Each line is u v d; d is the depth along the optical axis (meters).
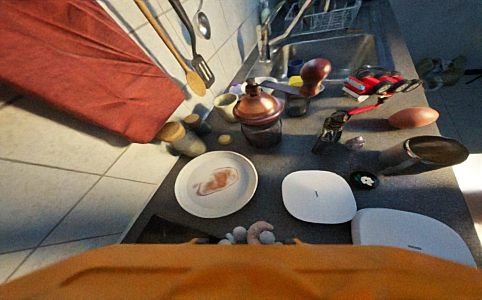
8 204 0.180
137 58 0.215
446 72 1.262
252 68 0.623
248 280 0.057
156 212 0.341
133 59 0.212
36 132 0.187
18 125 0.174
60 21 0.153
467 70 1.318
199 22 0.348
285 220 0.271
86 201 0.251
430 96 1.312
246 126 0.283
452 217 0.223
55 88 0.150
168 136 0.301
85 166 0.240
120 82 0.214
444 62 1.222
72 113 0.173
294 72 0.718
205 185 0.346
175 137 0.310
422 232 0.194
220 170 0.361
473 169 0.321
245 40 0.659
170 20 0.317
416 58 1.332
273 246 0.090
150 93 0.252
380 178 0.275
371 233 0.206
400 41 0.503
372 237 0.203
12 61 0.126
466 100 1.212
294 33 0.718
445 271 0.055
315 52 0.689
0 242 0.181
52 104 0.158
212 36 0.452
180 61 0.295
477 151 0.986
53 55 0.147
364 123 0.351
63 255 0.239
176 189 0.342
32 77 0.136
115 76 0.208
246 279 0.058
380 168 0.285
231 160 0.371
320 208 0.237
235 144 0.406
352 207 0.229
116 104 0.202
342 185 0.250
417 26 1.131
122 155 0.288
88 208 0.256
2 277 0.188
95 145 0.246
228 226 0.288
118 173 0.289
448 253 0.178
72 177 0.228
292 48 0.698
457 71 1.219
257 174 0.338
